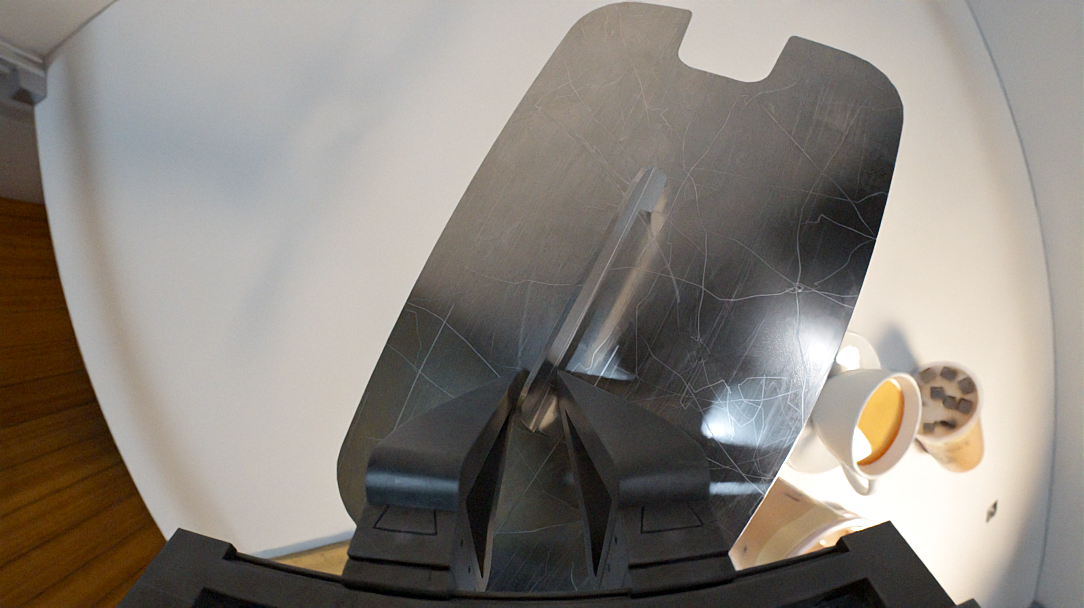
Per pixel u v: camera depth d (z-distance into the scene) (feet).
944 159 0.992
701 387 0.415
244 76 0.785
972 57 1.004
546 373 0.397
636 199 0.400
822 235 0.399
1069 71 0.760
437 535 0.190
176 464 0.806
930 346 1.010
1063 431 1.119
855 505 1.006
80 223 0.739
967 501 1.090
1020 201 1.055
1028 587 1.244
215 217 0.798
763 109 0.453
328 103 0.816
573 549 0.418
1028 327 1.088
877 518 1.024
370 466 0.210
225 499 0.825
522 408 0.382
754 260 0.423
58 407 1.679
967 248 1.017
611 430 0.270
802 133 0.429
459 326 0.534
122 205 0.758
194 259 0.796
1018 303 1.071
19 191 1.179
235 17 0.768
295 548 0.850
